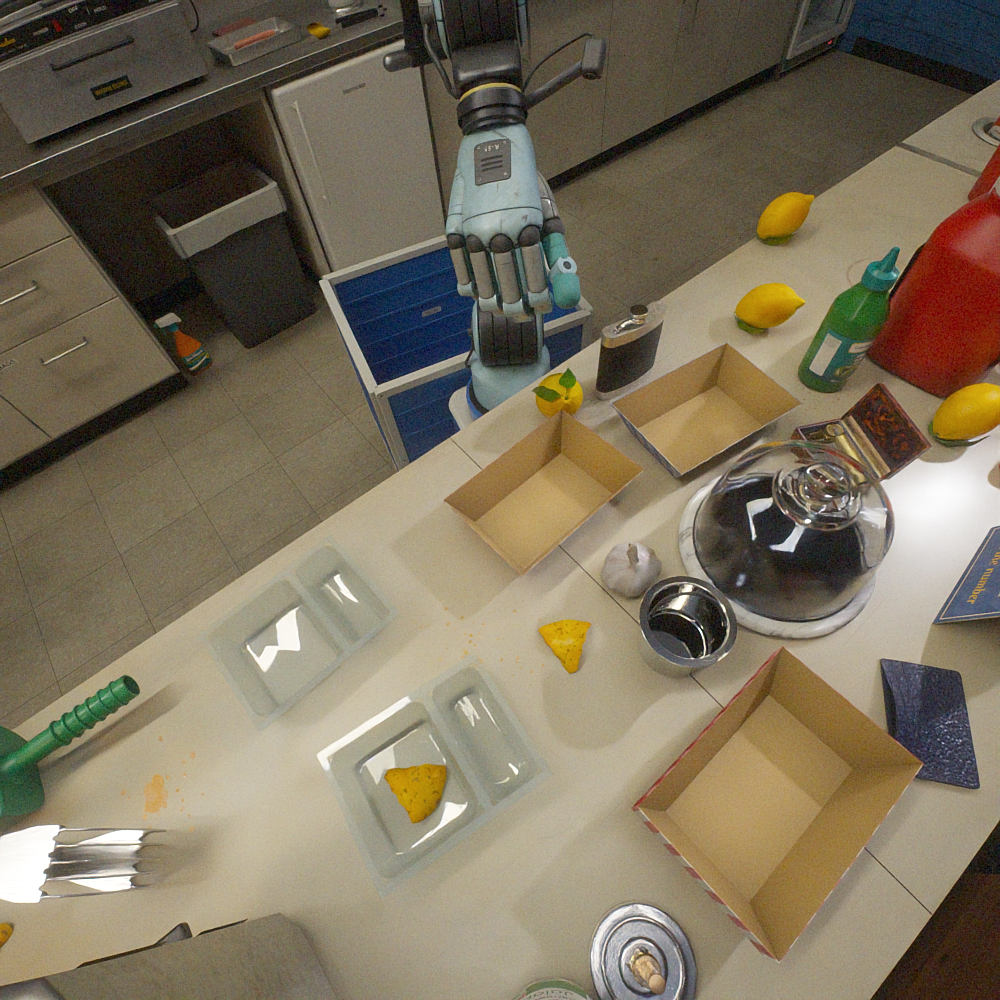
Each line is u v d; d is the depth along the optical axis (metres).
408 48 1.086
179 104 1.565
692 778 0.451
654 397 0.676
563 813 0.474
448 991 0.416
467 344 1.804
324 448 2.007
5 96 1.378
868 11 3.191
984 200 0.556
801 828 0.430
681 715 0.508
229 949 0.339
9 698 1.599
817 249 0.846
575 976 0.415
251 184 2.083
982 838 0.439
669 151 2.913
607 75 2.467
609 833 0.463
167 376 2.120
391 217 2.222
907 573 0.562
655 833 0.415
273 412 2.121
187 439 2.083
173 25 1.501
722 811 0.440
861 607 0.532
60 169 1.521
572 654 0.537
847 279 0.804
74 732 0.499
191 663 0.570
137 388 2.056
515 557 0.606
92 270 1.715
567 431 0.656
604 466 0.634
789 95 3.154
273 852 0.474
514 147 0.478
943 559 0.567
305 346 2.306
